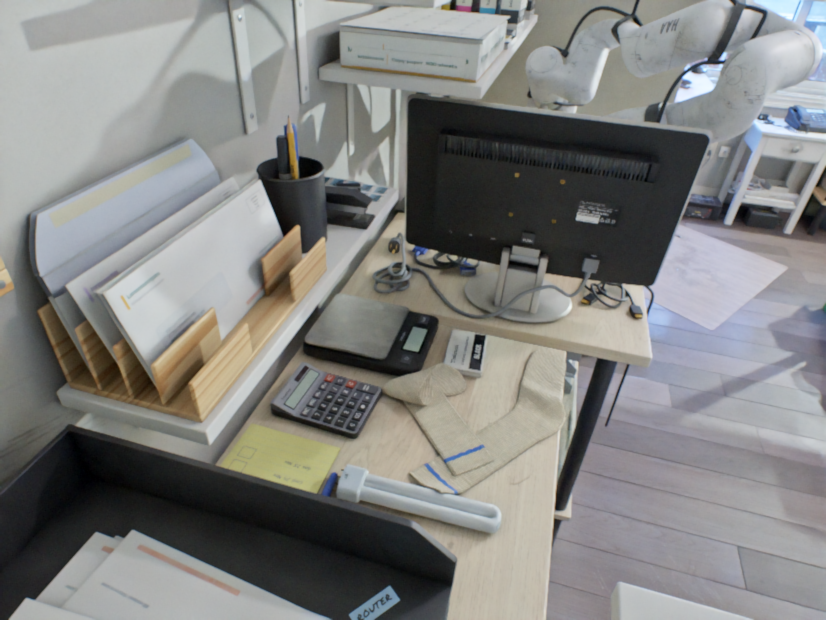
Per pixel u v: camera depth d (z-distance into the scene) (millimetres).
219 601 381
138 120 505
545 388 876
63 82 422
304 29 765
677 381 2027
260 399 874
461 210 971
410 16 926
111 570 396
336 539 418
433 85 806
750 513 1571
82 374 479
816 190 3129
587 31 1064
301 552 426
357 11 945
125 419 465
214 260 521
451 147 902
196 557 419
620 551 1454
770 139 2890
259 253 588
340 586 406
